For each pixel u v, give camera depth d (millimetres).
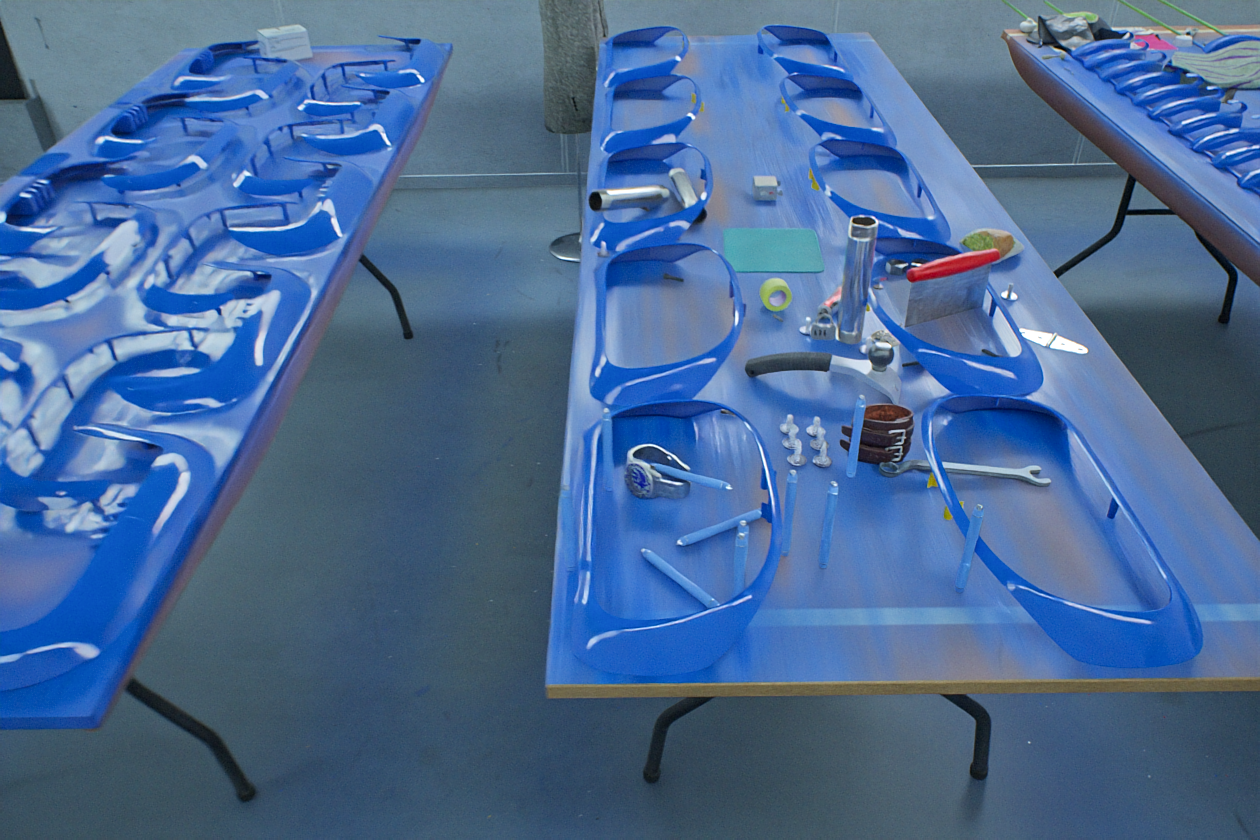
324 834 1682
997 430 1306
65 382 1392
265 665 1987
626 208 1842
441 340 3019
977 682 969
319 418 2691
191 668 1984
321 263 1750
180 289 1681
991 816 1685
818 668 986
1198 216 1929
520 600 2120
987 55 3710
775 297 1616
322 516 2358
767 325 1543
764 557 1118
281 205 1889
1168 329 2988
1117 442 1280
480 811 1711
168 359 1496
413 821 1698
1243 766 1754
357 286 3320
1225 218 1846
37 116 3790
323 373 2878
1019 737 1813
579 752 1805
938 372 1377
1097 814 1684
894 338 1496
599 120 2346
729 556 1120
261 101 2515
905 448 1239
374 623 2074
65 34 3675
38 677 990
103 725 1875
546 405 2721
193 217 1926
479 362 2911
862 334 1493
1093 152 3927
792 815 1693
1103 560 1103
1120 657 978
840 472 1240
